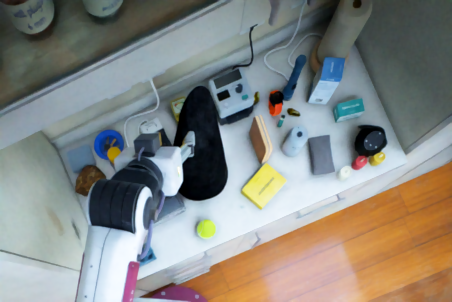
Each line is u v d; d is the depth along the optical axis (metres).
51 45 0.461
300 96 0.997
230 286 1.864
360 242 1.806
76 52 0.458
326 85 0.909
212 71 0.995
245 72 1.011
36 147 0.847
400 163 0.972
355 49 0.984
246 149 1.009
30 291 0.705
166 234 1.029
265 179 0.976
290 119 0.999
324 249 1.821
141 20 0.451
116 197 0.357
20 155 0.708
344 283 1.812
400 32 0.836
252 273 1.854
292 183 0.997
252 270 1.854
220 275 1.869
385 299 1.793
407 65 0.852
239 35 0.915
